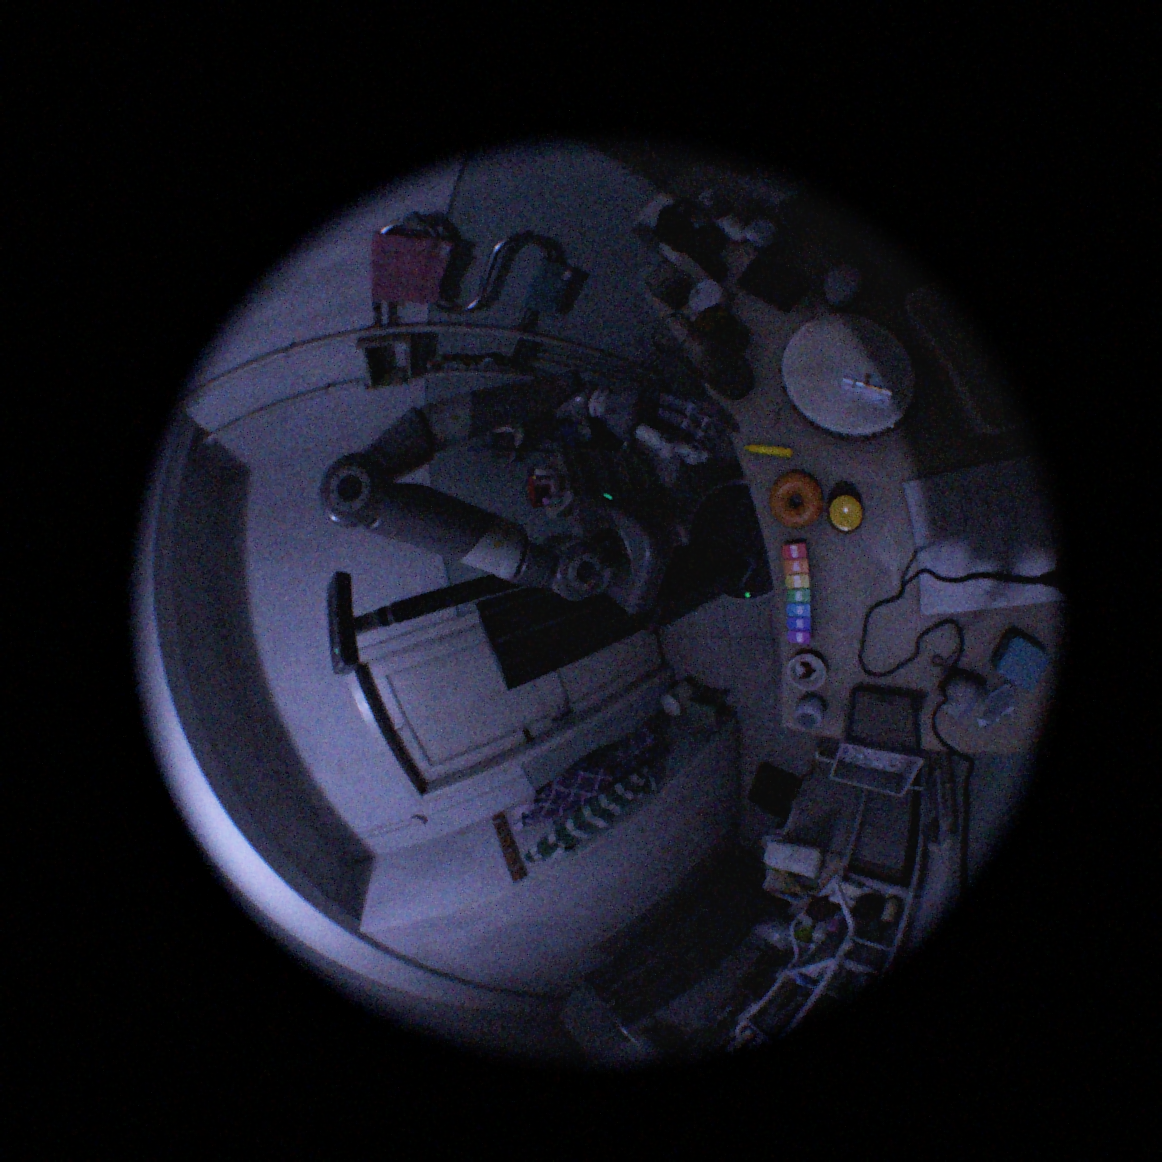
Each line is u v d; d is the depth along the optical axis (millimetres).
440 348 597
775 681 1192
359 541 845
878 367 92
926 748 137
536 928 561
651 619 645
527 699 1384
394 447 205
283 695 524
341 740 689
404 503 234
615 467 1311
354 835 556
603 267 406
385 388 639
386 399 705
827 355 138
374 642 876
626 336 835
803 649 358
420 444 228
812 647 342
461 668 1193
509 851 788
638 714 1729
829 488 253
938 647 141
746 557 953
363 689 813
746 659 1340
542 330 706
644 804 1010
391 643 917
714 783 1328
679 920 986
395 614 419
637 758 1300
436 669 1116
